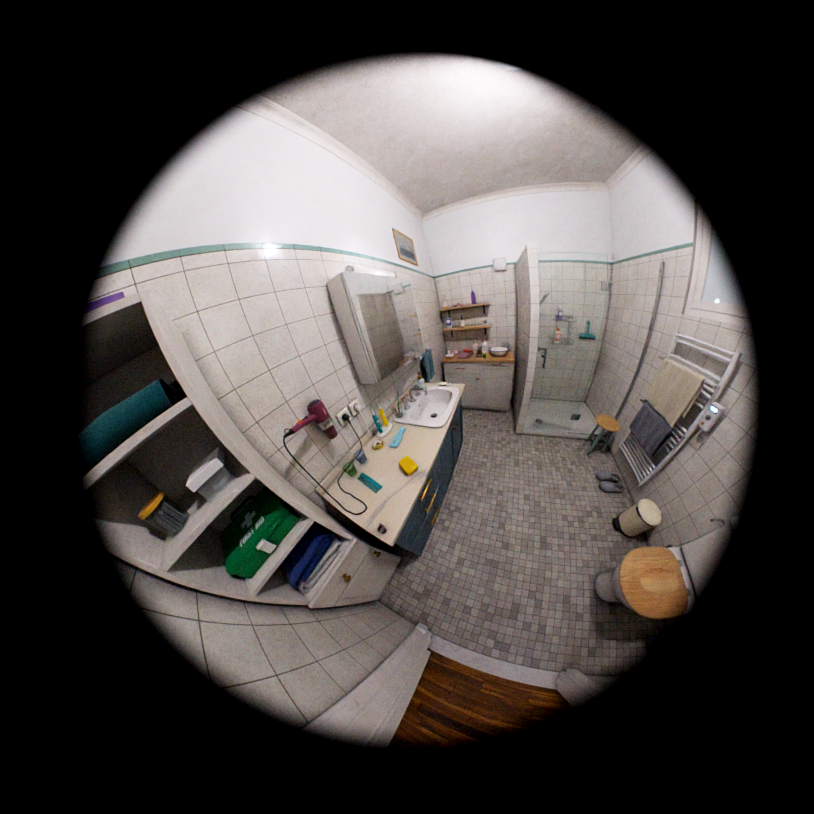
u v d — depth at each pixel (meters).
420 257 1.467
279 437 0.519
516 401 1.905
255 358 0.415
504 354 1.785
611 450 1.031
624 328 0.816
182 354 0.142
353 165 0.441
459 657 0.293
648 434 0.509
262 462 0.369
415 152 0.432
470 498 1.268
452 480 1.481
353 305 0.643
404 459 0.768
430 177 0.702
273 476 0.358
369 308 0.736
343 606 0.414
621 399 0.950
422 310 1.606
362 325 0.712
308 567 0.352
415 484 0.668
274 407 0.500
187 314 0.180
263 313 0.408
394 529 0.503
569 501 0.904
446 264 1.672
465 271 1.634
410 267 1.304
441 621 0.505
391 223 0.943
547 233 0.932
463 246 1.446
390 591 0.716
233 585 0.132
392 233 0.982
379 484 0.694
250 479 0.240
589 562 0.475
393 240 1.012
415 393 1.409
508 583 0.611
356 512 0.585
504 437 1.774
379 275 0.758
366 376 0.873
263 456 0.454
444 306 1.938
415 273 1.401
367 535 1.006
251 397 0.416
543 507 0.968
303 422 0.528
